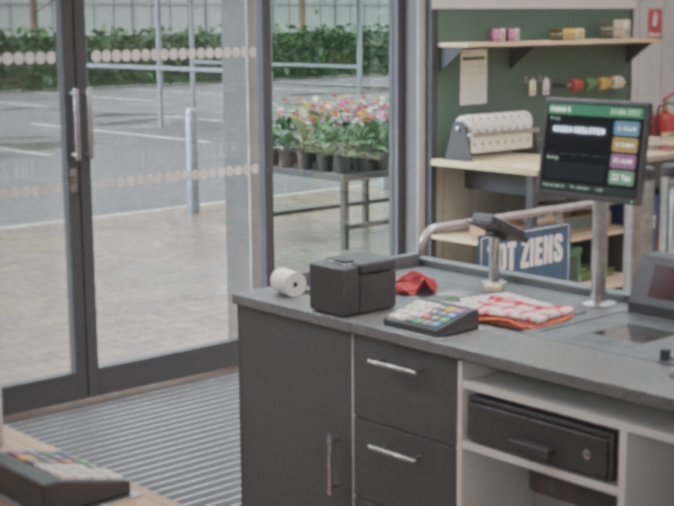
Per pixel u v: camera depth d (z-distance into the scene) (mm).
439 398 3285
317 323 3569
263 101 6373
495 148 7269
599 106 3584
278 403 3770
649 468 2947
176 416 5672
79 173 5764
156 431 5467
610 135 3556
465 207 7555
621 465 2894
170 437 5383
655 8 8497
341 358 3543
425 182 7318
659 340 3243
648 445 2934
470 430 3217
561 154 3675
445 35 7208
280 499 3816
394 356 3388
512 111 7643
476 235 7154
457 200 7504
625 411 2959
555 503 3235
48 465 2083
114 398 5950
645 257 3540
